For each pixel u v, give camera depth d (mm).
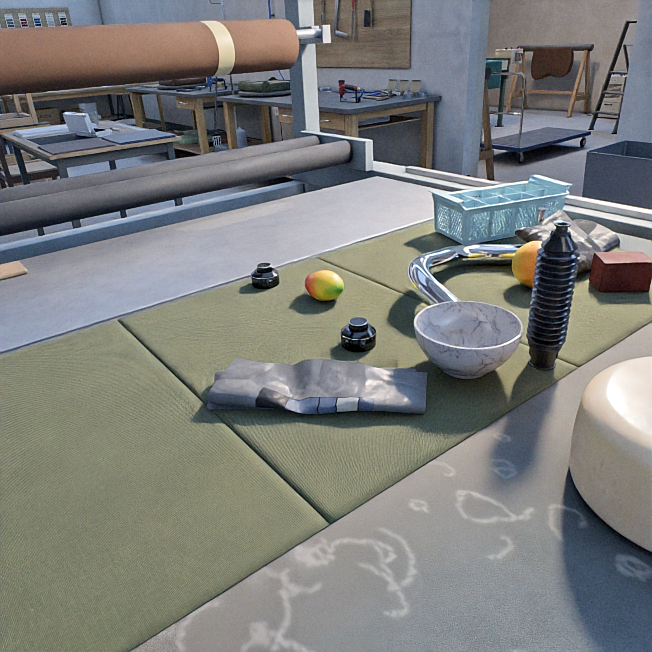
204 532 507
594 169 3174
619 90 7939
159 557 485
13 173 4414
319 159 1677
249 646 411
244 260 1131
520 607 428
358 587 450
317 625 423
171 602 445
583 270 961
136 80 1468
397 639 410
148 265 1133
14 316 946
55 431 652
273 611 435
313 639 413
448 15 4204
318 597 444
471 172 4634
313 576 462
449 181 1567
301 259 1127
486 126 4937
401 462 576
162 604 444
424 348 687
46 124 5781
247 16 6226
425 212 1365
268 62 1650
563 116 8571
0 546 504
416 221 1305
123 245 1255
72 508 542
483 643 404
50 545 503
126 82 1460
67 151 3029
